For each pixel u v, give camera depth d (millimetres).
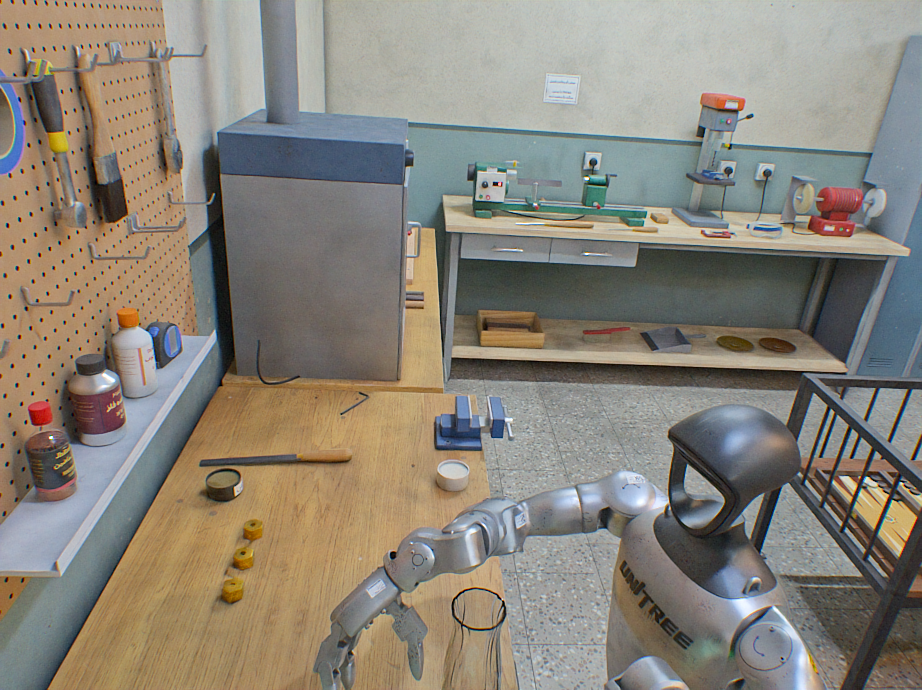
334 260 1587
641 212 3368
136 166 1112
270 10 1517
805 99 3603
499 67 3443
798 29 3452
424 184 3674
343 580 1108
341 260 1588
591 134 3614
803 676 670
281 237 1556
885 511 1818
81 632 982
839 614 2269
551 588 2278
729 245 3275
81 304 945
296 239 1560
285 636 1000
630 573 859
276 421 1524
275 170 1491
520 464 2918
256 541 1175
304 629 1014
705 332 3999
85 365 883
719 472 698
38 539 760
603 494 924
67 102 888
